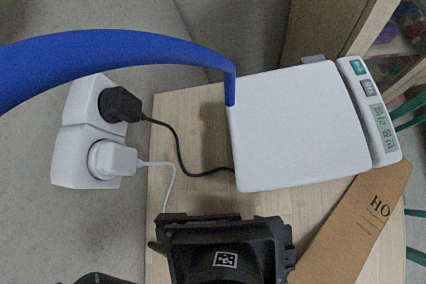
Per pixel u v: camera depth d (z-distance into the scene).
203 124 0.278
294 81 0.148
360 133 0.110
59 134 0.140
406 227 0.476
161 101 0.326
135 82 0.286
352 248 0.129
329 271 0.123
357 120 0.114
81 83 0.155
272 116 0.145
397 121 0.700
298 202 0.188
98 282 0.068
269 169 0.130
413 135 0.623
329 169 0.111
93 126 0.146
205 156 0.257
